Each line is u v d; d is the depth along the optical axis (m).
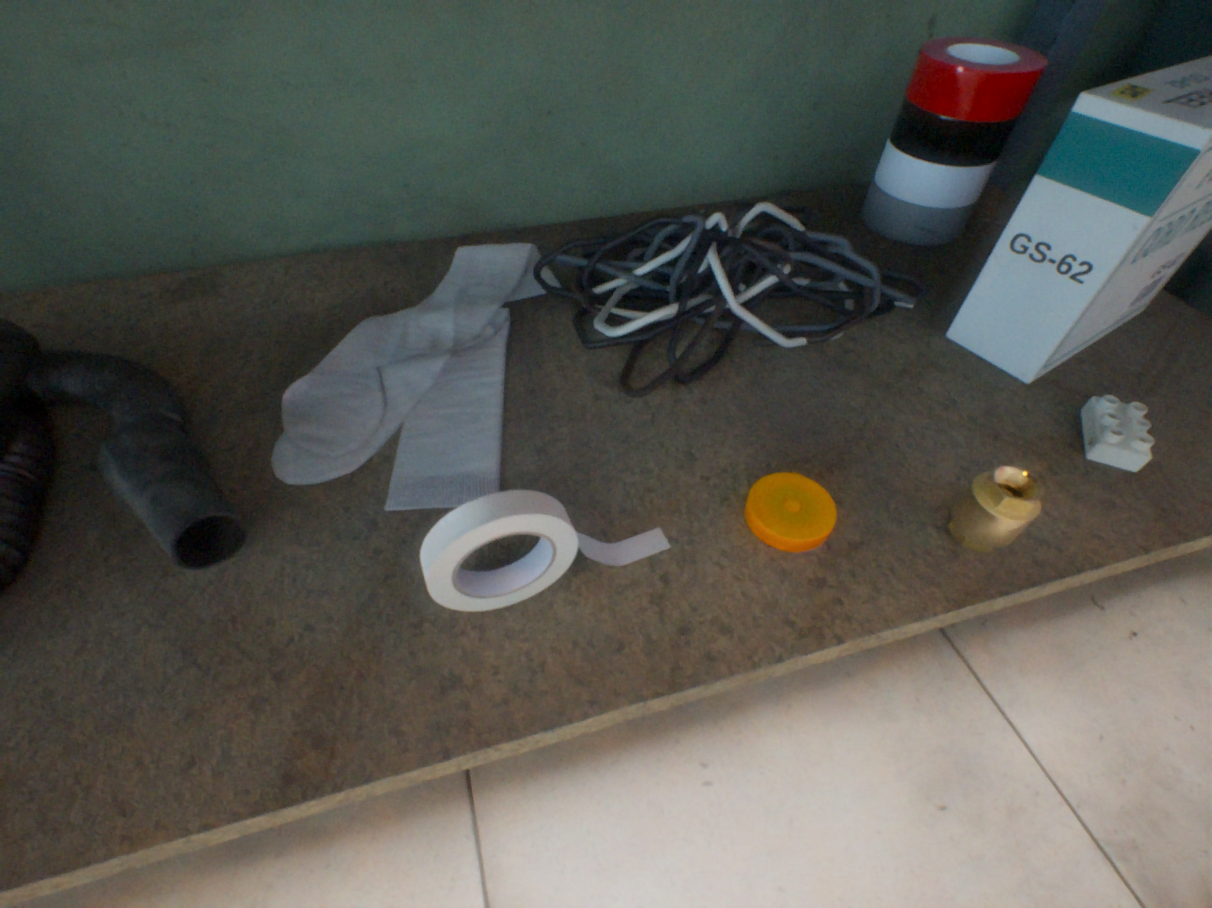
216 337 0.462
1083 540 0.347
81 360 0.386
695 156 0.613
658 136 0.588
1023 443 0.398
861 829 0.407
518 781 0.424
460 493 0.362
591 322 0.480
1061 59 0.579
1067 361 0.455
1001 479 0.327
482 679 0.290
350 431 0.391
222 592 0.319
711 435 0.399
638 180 0.615
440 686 0.287
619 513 0.356
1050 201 0.378
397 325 0.464
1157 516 0.359
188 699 0.282
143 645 0.299
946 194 0.530
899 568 0.333
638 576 0.328
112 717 0.276
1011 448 0.394
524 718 0.278
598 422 0.406
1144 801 0.420
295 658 0.296
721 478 0.375
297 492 0.364
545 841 0.400
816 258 0.446
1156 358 0.458
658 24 0.517
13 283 0.524
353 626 0.307
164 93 0.458
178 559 0.302
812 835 0.404
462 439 0.391
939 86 0.483
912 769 0.432
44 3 0.406
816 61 0.578
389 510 0.356
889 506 0.362
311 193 0.538
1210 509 0.363
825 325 0.459
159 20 0.428
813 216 0.602
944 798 0.420
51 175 0.476
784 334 0.473
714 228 0.513
